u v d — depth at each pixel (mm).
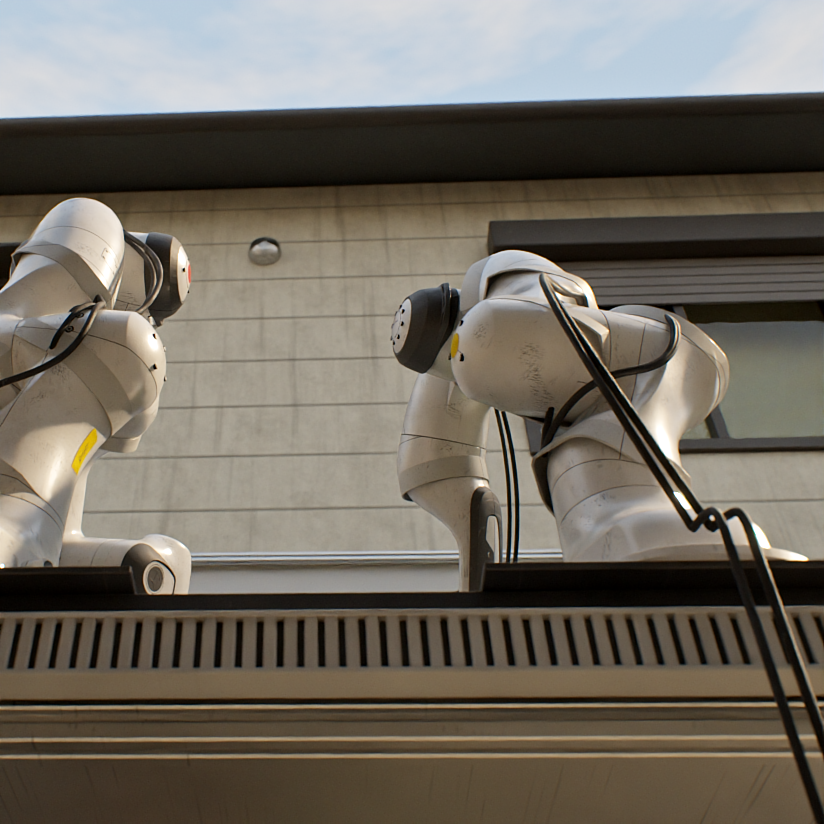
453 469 1422
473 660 686
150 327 1091
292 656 692
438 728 698
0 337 1076
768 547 757
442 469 1423
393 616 709
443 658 688
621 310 1113
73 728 707
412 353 1370
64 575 766
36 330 1072
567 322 859
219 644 703
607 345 1042
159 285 1210
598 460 945
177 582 1544
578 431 967
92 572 765
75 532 1536
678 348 1054
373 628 703
